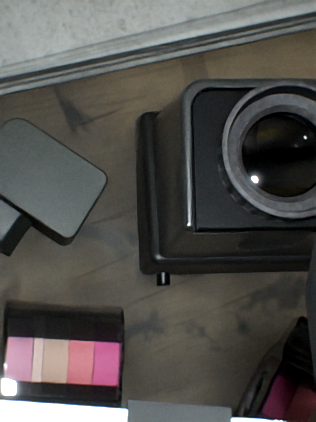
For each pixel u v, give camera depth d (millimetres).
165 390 558
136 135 567
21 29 552
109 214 567
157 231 540
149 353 559
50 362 509
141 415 140
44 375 509
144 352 559
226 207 491
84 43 554
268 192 483
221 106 497
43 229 546
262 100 486
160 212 535
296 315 571
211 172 492
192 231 493
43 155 538
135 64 576
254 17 571
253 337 567
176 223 500
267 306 570
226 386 562
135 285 563
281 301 571
